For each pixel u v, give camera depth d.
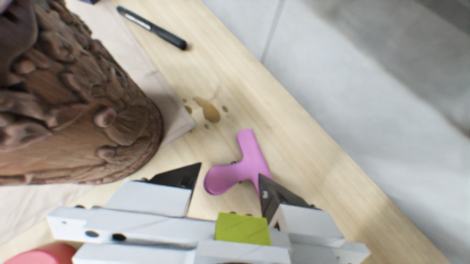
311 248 0.096
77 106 0.081
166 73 0.224
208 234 0.079
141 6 0.271
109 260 0.061
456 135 0.114
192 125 0.197
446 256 0.174
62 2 0.077
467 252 0.153
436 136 0.124
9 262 0.119
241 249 0.067
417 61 0.109
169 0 0.286
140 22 0.237
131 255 0.064
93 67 0.087
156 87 0.212
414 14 0.099
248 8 0.210
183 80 0.223
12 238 0.138
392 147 0.156
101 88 0.094
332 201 0.184
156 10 0.271
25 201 0.148
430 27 0.097
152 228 0.074
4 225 0.139
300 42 0.175
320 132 0.218
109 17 0.251
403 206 0.184
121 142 0.121
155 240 0.073
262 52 0.236
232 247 0.067
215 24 0.276
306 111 0.229
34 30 0.058
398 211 0.189
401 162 0.157
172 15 0.272
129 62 0.222
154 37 0.247
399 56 0.115
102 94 0.095
